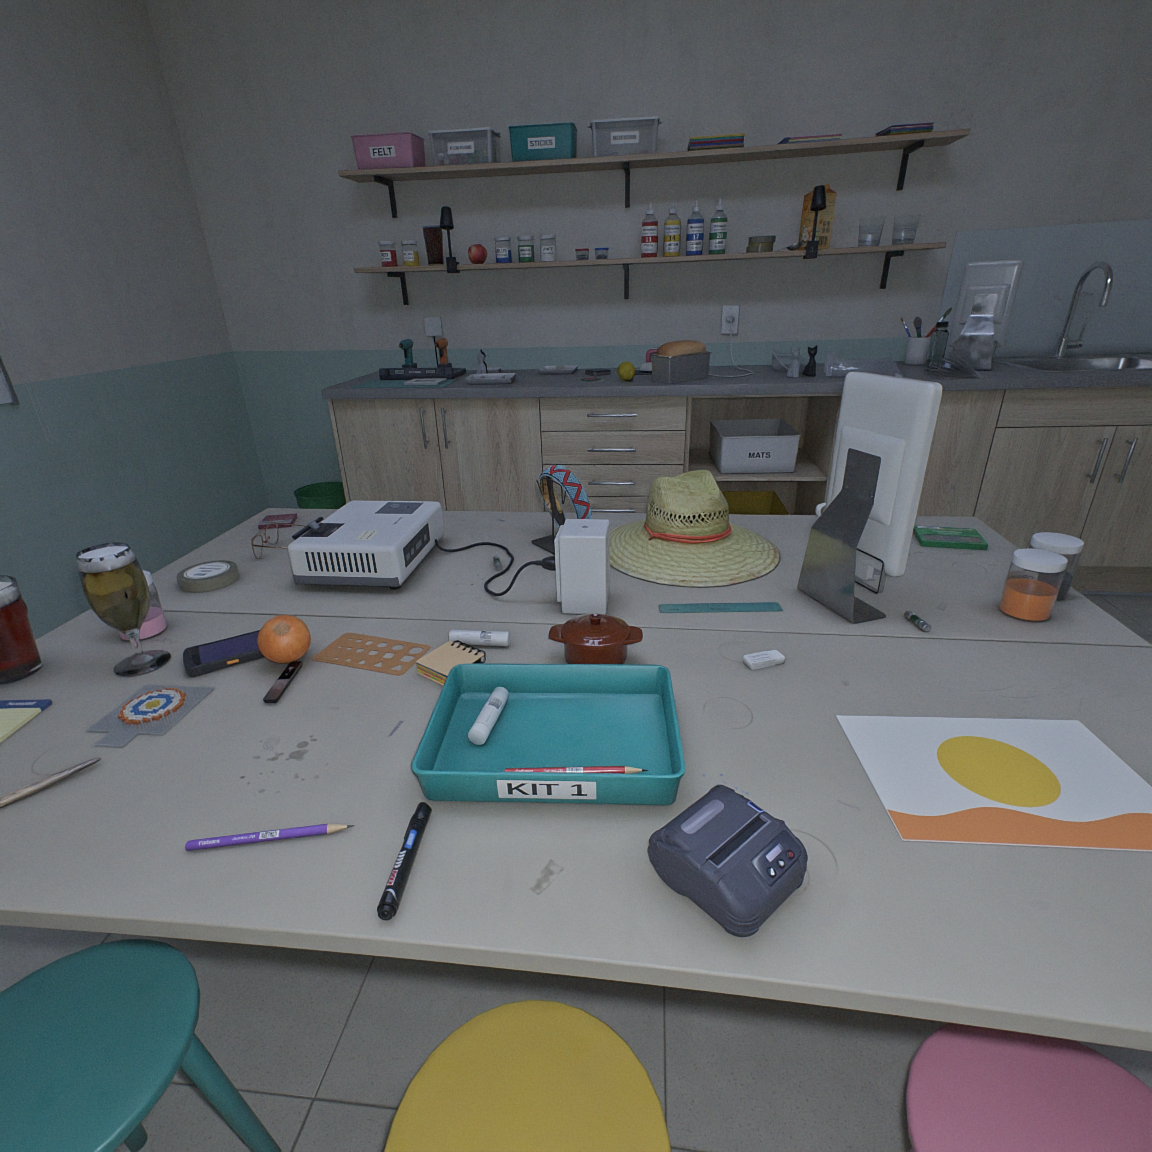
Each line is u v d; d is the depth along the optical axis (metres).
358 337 3.223
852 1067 1.163
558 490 2.819
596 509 2.791
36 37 2.322
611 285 2.978
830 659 0.994
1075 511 2.583
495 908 0.617
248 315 3.251
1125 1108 0.720
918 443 0.969
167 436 2.909
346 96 2.818
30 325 2.291
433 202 2.936
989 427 2.496
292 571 1.372
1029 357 2.848
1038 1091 0.733
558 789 0.720
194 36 2.808
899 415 0.989
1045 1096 0.729
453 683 0.900
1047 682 0.926
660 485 1.341
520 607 1.186
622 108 2.705
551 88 2.710
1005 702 0.886
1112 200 2.634
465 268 2.837
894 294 2.851
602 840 0.686
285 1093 1.155
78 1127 0.732
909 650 1.012
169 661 1.051
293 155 2.936
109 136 2.606
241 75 2.840
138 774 0.808
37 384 2.317
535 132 2.619
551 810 0.727
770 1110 1.108
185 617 1.192
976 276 2.517
